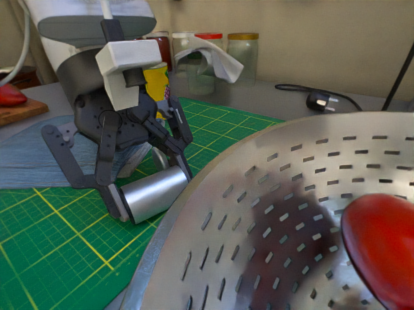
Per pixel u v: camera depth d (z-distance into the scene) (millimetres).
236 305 113
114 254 193
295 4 566
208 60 493
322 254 158
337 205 174
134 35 200
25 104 507
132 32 194
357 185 176
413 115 160
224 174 116
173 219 83
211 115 456
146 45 153
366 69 538
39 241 206
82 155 298
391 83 522
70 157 186
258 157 139
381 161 173
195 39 604
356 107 476
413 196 171
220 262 113
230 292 113
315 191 172
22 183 271
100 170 197
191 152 334
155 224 219
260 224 146
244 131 389
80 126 197
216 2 688
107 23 149
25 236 211
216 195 111
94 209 239
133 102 203
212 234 107
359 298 146
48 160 292
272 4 597
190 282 86
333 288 147
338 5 516
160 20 852
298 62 623
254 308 119
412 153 167
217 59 531
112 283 172
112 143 202
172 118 257
